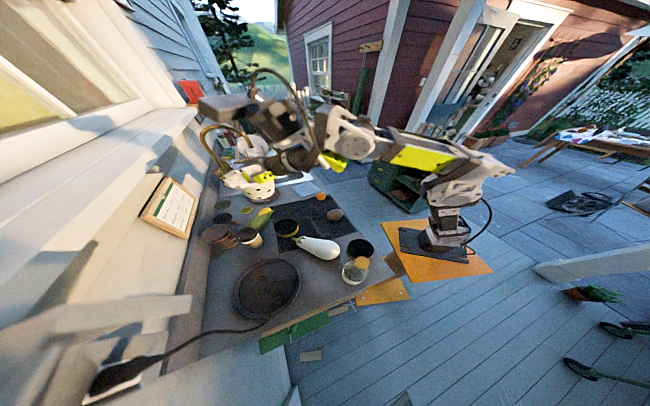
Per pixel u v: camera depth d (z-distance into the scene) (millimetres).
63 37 549
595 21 2072
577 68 2695
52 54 873
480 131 3156
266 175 283
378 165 1843
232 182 271
